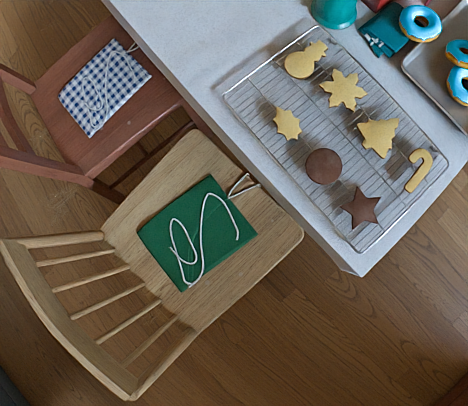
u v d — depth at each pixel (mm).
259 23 802
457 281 1361
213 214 988
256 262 959
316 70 773
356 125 718
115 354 1265
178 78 766
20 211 1416
